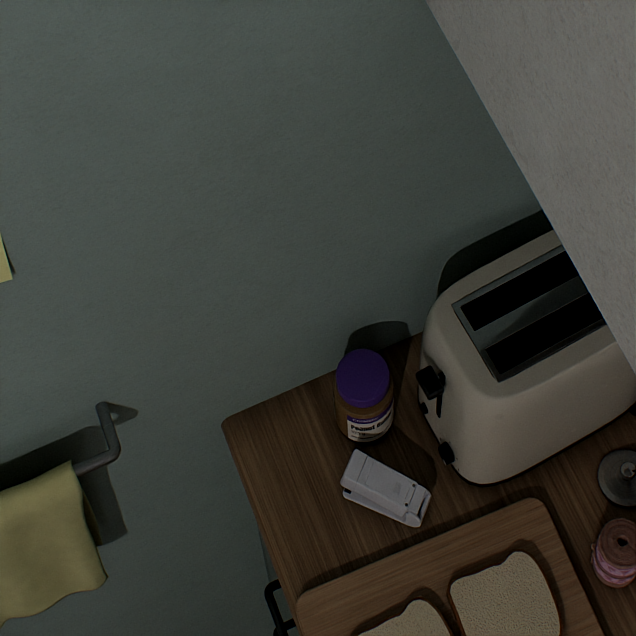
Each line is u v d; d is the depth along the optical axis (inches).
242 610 84.03
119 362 56.63
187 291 54.76
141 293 53.50
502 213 60.64
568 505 61.20
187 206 50.48
